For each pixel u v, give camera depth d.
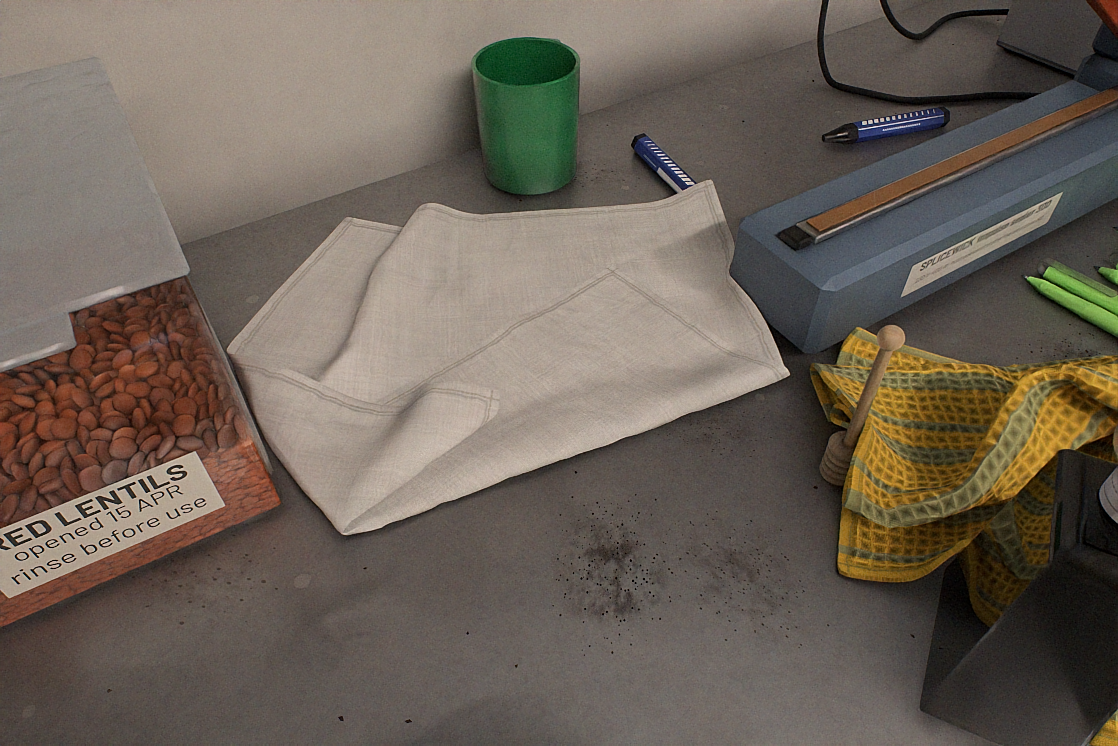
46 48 0.502
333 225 0.618
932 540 0.416
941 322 0.538
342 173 0.667
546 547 0.421
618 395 0.484
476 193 0.647
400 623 0.392
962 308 0.547
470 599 0.400
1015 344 0.523
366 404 0.486
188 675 0.375
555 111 0.592
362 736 0.355
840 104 0.742
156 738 0.355
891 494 0.415
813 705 0.363
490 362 0.512
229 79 0.572
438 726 0.358
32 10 0.486
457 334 0.530
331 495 0.428
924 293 0.532
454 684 0.371
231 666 0.378
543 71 0.641
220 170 0.610
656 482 0.449
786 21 0.836
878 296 0.497
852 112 0.732
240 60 0.568
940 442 0.451
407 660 0.379
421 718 0.360
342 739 0.354
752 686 0.369
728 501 0.440
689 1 0.751
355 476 0.434
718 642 0.384
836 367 0.485
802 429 0.475
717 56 0.814
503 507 0.438
